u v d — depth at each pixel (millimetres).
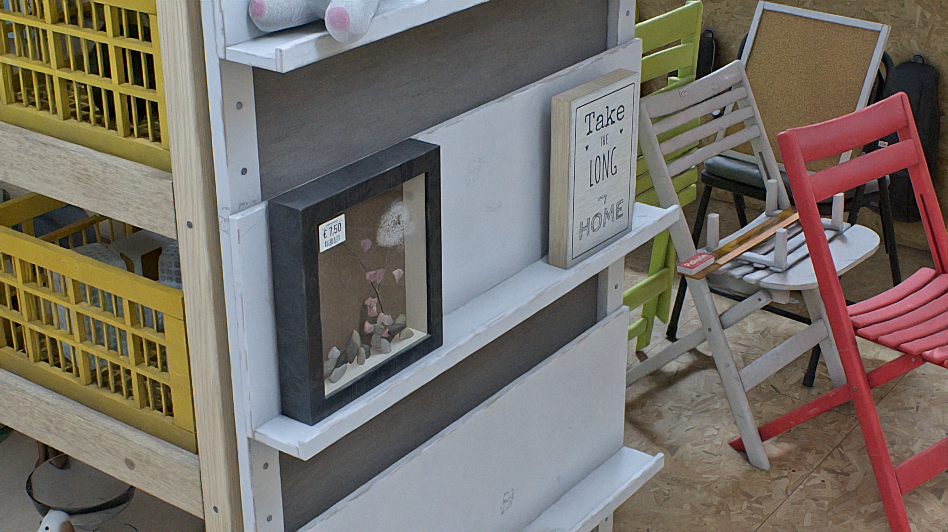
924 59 4209
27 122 1724
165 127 1585
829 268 3010
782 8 3678
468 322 1824
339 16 1375
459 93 1805
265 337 1571
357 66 1633
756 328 3960
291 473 1720
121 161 1589
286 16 1430
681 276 3884
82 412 1804
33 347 1892
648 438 3449
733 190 3657
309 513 1769
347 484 1818
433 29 1730
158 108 1580
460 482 1976
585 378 2196
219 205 1502
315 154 1612
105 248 1947
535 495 2160
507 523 2111
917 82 4178
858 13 4279
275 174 1567
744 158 3695
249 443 1613
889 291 3188
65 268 1782
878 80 3555
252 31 1439
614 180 2000
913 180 3247
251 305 1539
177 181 1526
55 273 1890
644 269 4305
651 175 3274
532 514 2167
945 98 4212
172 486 1726
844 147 3107
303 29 1470
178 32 1446
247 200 1512
